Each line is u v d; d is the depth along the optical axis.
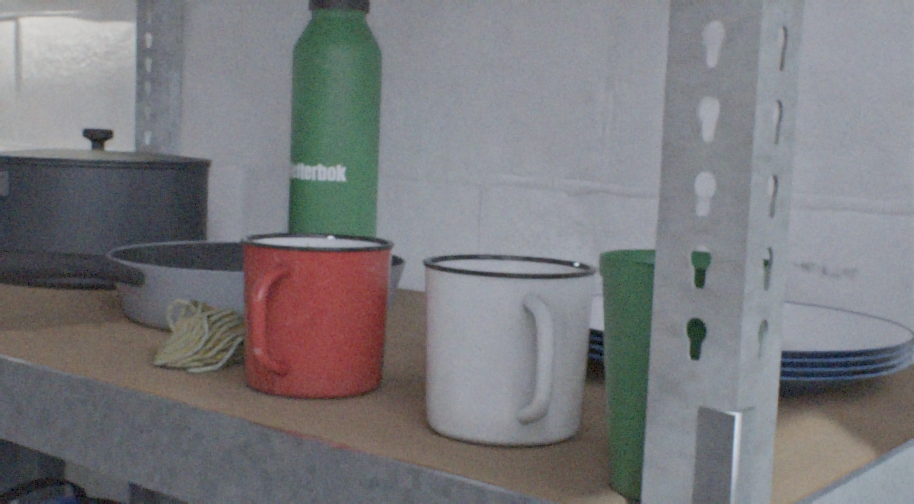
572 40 1.001
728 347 0.415
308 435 0.559
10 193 0.993
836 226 0.871
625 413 0.473
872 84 0.850
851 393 0.706
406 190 1.125
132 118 1.376
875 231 0.853
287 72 1.214
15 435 0.702
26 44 1.499
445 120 1.091
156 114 1.302
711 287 0.418
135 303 0.825
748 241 0.409
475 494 0.491
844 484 0.514
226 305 0.792
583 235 1.008
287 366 0.622
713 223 0.416
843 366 0.674
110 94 1.399
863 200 0.857
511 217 1.050
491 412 0.545
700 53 0.416
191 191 1.046
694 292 0.422
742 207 0.409
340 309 0.623
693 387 0.424
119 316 0.872
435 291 0.558
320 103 1.029
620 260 0.465
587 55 0.993
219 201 1.289
